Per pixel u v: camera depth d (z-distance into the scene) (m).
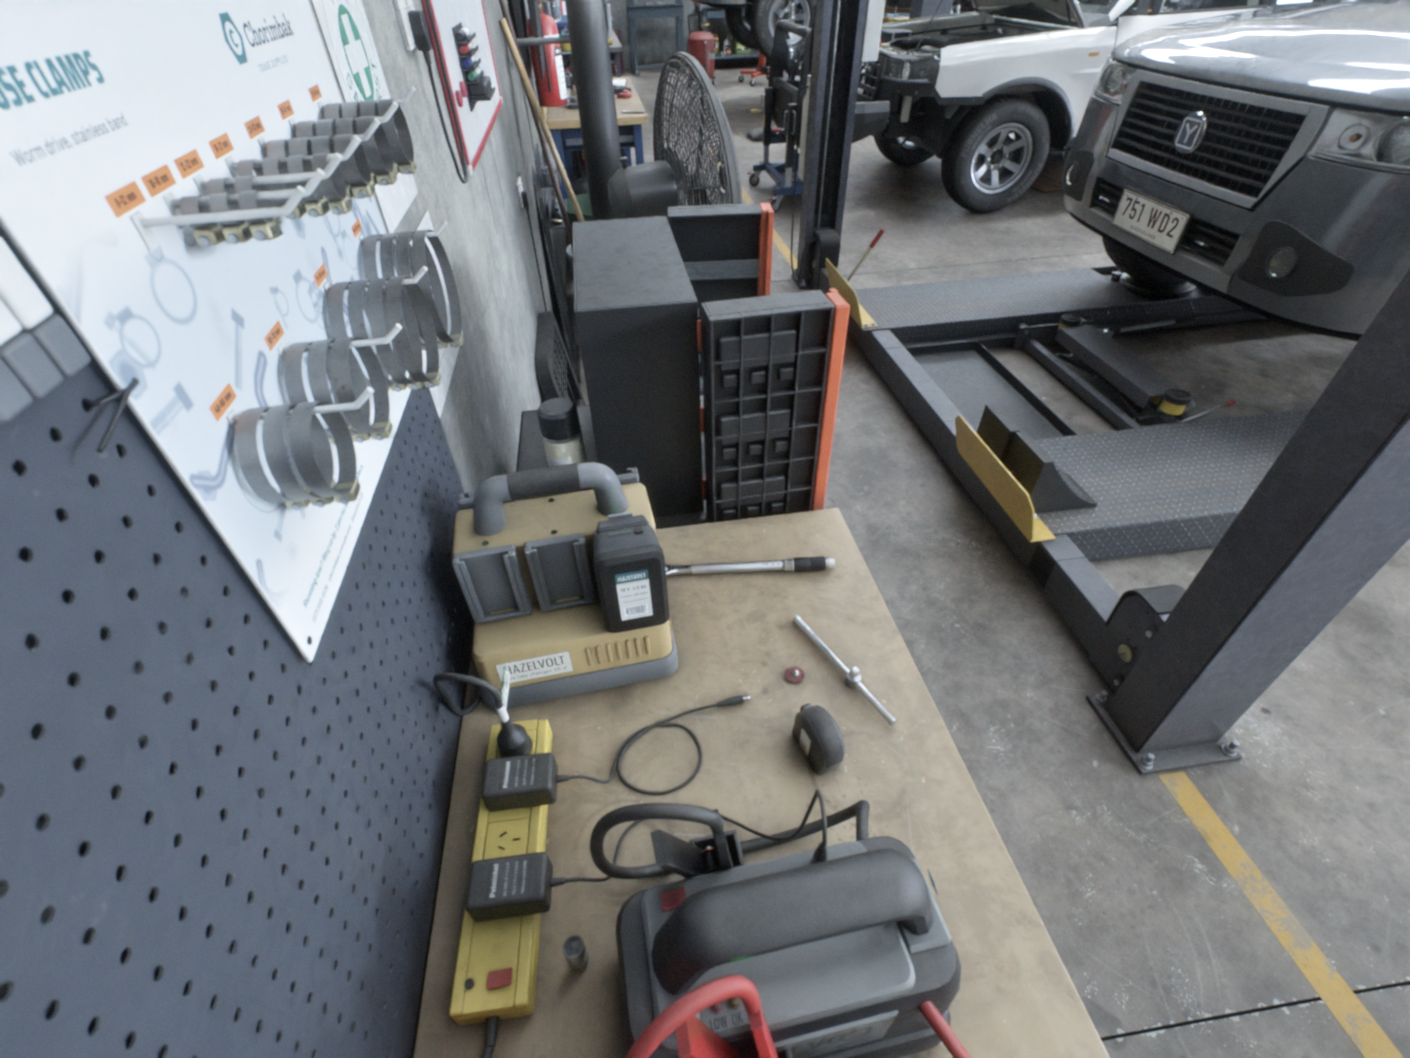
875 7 3.336
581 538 0.751
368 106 0.592
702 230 1.268
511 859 0.619
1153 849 1.575
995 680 1.940
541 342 2.296
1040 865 1.552
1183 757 1.731
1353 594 1.379
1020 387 3.072
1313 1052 1.292
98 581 0.301
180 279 0.372
